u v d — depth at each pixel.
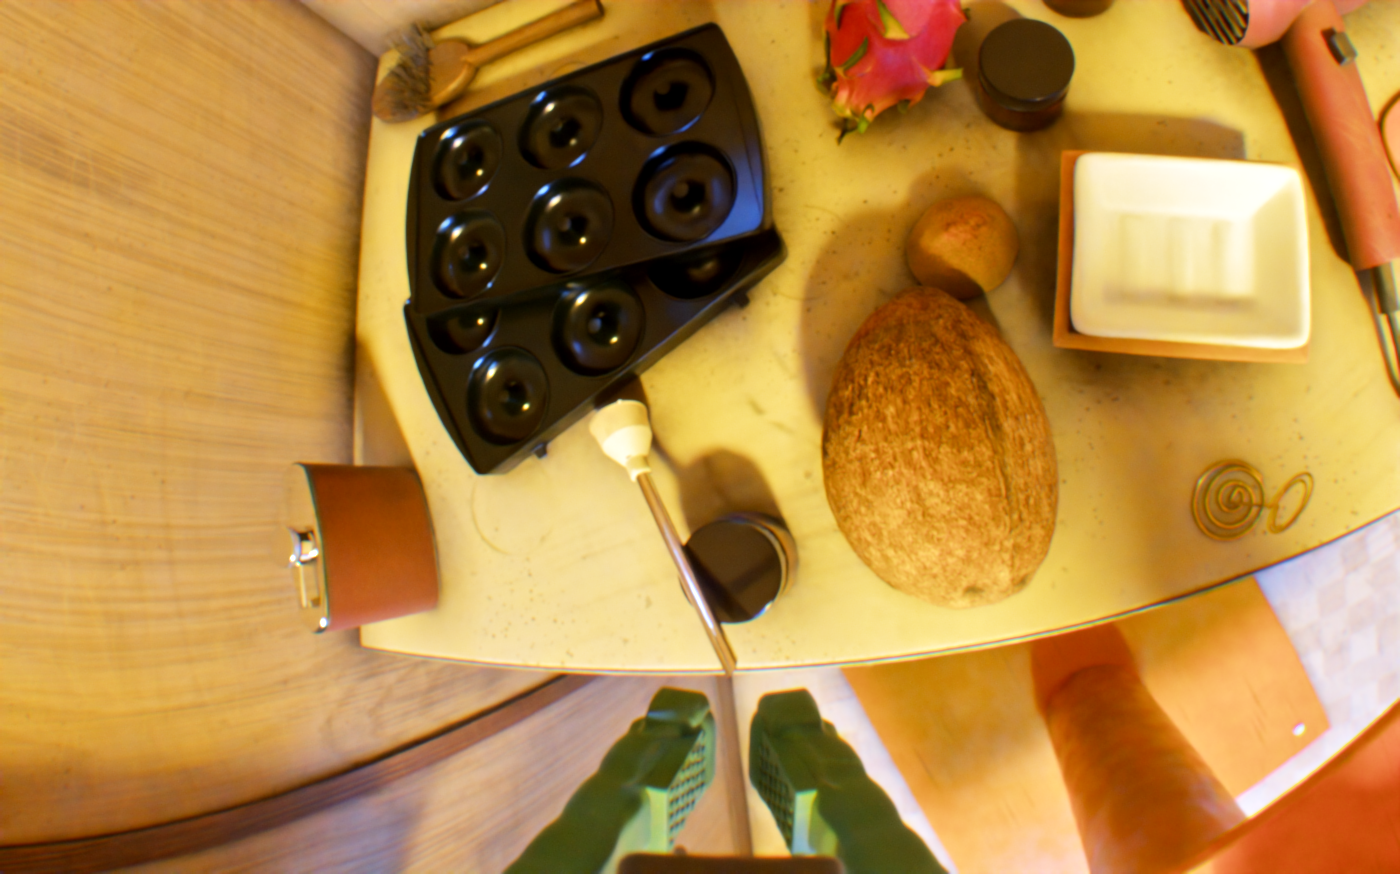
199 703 0.259
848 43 0.344
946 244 0.310
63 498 0.244
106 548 0.255
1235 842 0.138
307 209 0.474
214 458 0.339
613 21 0.492
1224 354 0.235
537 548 0.358
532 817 0.441
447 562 0.375
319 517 0.312
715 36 0.400
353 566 0.315
